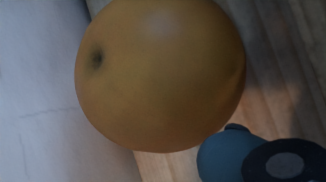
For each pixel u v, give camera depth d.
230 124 0.135
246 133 0.127
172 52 0.157
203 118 0.166
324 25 0.135
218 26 0.165
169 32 0.159
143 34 0.160
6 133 0.204
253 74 0.197
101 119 0.176
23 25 0.228
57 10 0.248
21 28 0.226
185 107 0.161
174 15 0.161
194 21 0.162
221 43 0.163
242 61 0.171
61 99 0.232
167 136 0.170
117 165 0.247
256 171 0.111
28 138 0.211
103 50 0.172
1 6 0.221
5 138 0.202
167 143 0.174
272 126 0.195
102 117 0.175
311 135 0.185
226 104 0.168
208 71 0.159
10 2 0.226
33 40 0.230
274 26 0.188
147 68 0.158
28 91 0.219
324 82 0.137
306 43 0.139
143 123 0.167
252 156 0.116
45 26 0.238
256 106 0.199
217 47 0.161
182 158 0.229
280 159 0.110
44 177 0.211
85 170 0.230
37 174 0.209
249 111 0.201
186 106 0.161
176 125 0.165
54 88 0.231
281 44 0.188
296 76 0.186
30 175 0.206
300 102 0.186
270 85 0.193
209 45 0.160
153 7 0.164
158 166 0.240
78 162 0.228
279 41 0.188
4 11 0.222
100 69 0.172
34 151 0.211
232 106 0.172
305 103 0.185
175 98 0.159
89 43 0.180
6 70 0.213
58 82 0.234
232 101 0.170
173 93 0.159
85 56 0.181
